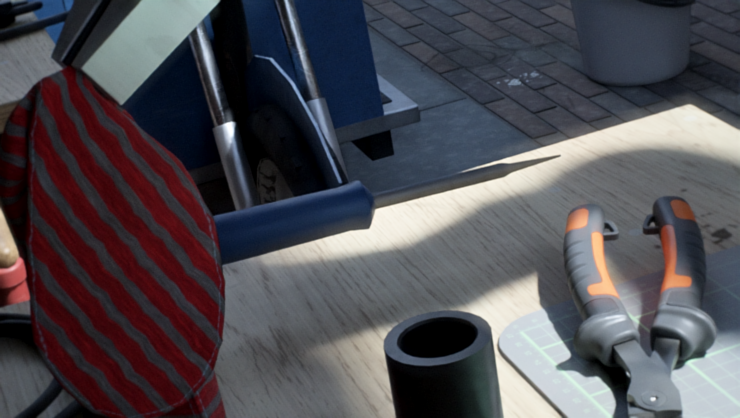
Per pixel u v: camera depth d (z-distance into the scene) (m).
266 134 2.109
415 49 3.663
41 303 0.538
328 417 0.721
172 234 0.539
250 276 0.867
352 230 0.821
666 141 0.947
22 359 0.820
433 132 3.179
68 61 0.530
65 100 0.528
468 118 3.219
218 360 0.786
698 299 0.728
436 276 0.832
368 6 4.042
